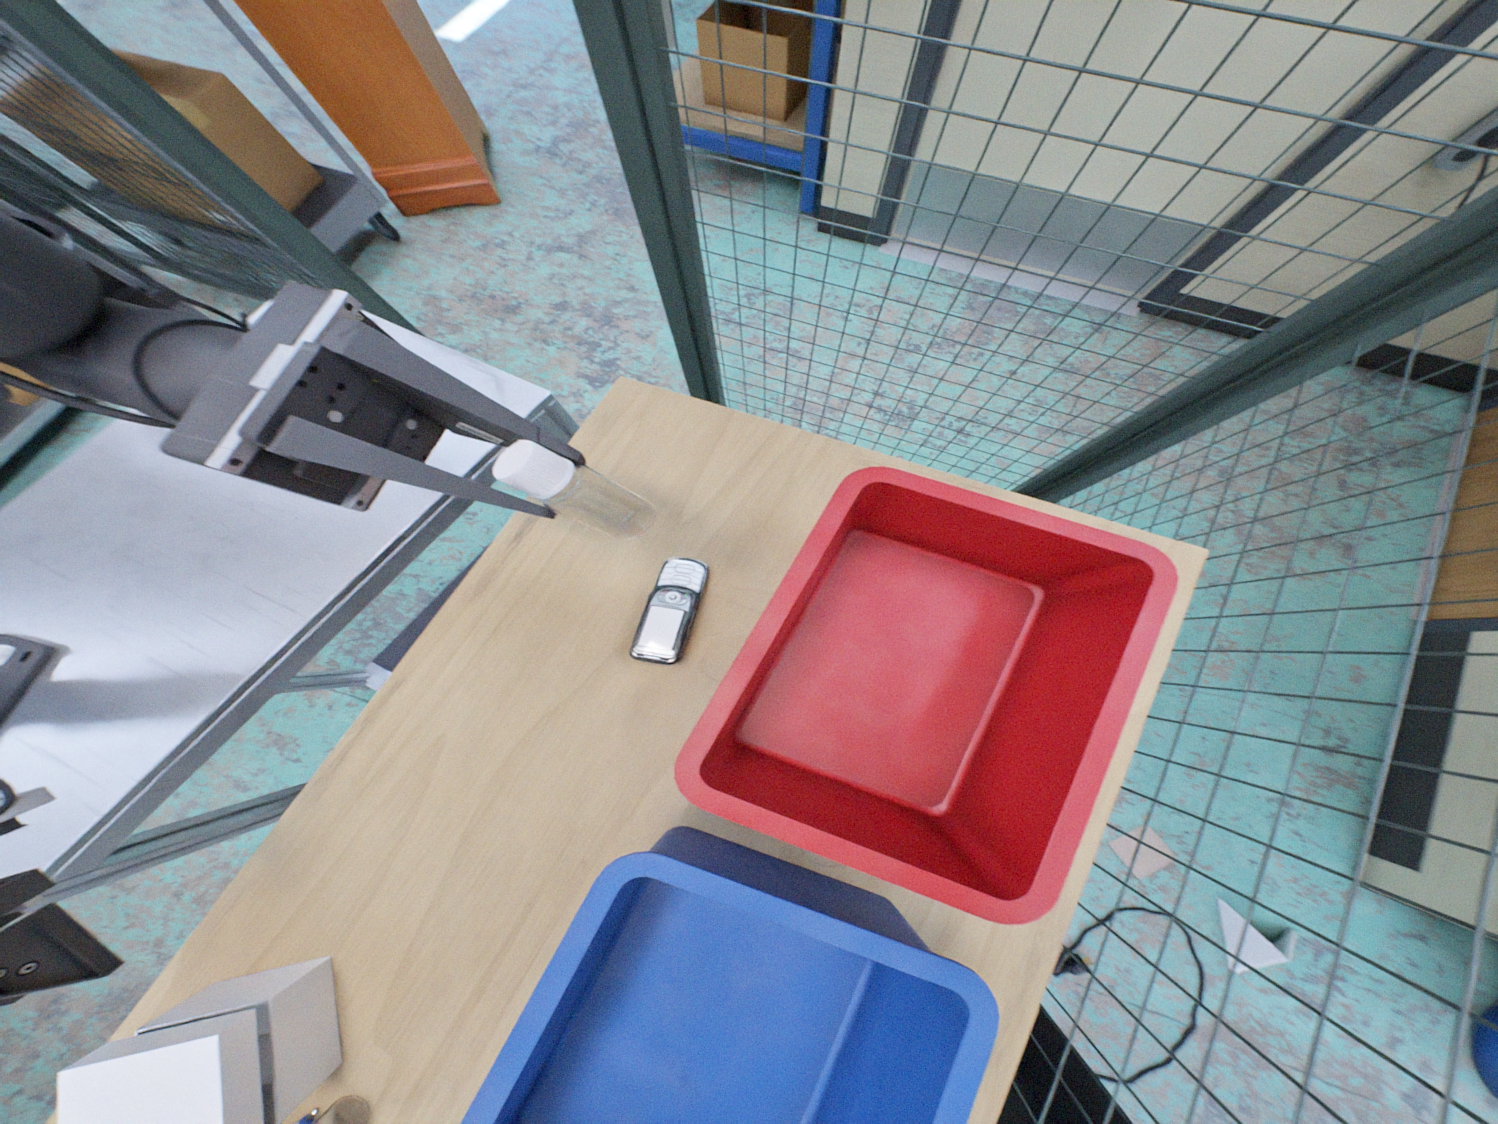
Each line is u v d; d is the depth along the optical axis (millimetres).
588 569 479
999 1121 588
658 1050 371
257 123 1371
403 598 1394
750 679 334
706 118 1578
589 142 1859
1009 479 1455
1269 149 1141
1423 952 1122
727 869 346
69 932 293
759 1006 378
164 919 1189
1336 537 1388
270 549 508
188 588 498
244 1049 322
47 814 444
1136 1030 347
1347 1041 1081
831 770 422
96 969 293
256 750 1290
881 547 475
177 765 476
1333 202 1162
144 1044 319
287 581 498
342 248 1743
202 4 2126
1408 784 1165
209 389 167
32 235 152
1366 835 291
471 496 207
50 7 751
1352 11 914
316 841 418
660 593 448
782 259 1692
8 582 504
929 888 297
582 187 1799
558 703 445
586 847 413
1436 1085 1057
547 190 1798
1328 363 529
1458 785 1092
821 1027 373
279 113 1934
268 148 1415
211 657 479
